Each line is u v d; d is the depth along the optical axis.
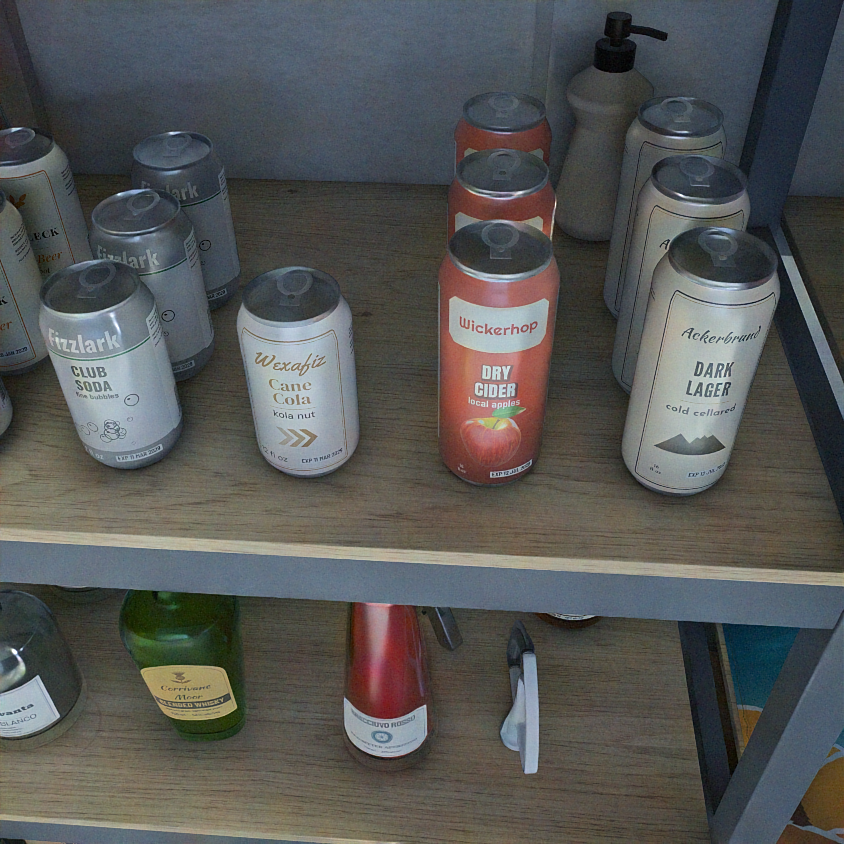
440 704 0.907
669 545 0.538
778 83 0.736
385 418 0.620
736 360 0.486
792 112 0.751
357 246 0.779
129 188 0.854
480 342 0.489
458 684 0.923
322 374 0.519
